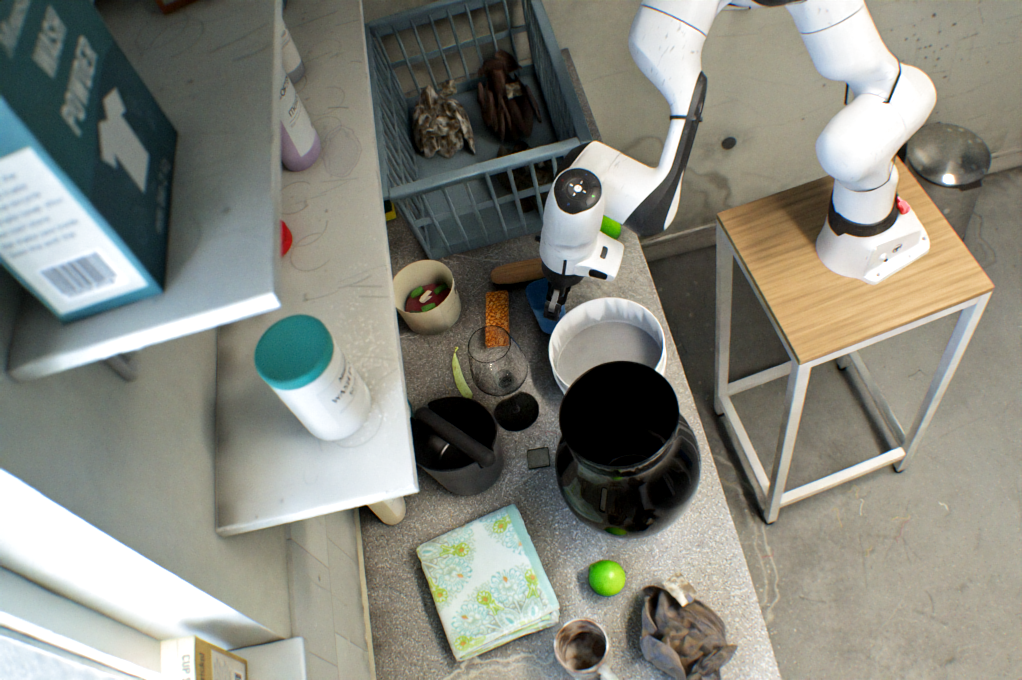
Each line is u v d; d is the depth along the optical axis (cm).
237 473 95.5
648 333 151.7
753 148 238.5
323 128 125.0
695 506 133.0
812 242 160.1
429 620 131.6
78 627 81.3
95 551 73.0
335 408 90.2
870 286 152.2
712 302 259.8
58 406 68.5
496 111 181.4
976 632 191.9
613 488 115.7
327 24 140.2
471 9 180.2
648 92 215.0
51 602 78.2
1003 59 222.9
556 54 161.1
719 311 194.3
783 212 165.3
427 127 179.9
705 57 208.2
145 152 65.5
